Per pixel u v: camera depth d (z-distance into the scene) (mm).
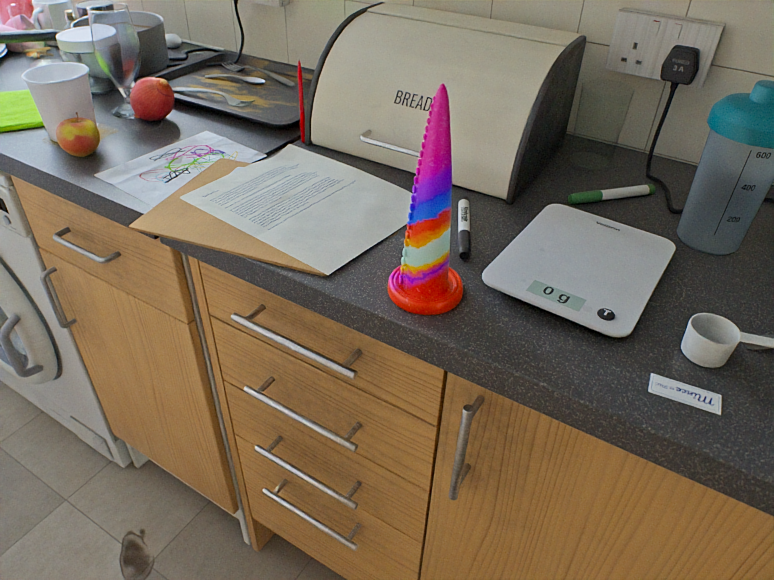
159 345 1016
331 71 910
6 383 1704
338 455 916
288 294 699
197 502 1448
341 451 905
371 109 882
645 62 878
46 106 907
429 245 600
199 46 1385
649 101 934
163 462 1326
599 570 719
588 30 928
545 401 566
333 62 910
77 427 1511
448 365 613
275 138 981
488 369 585
